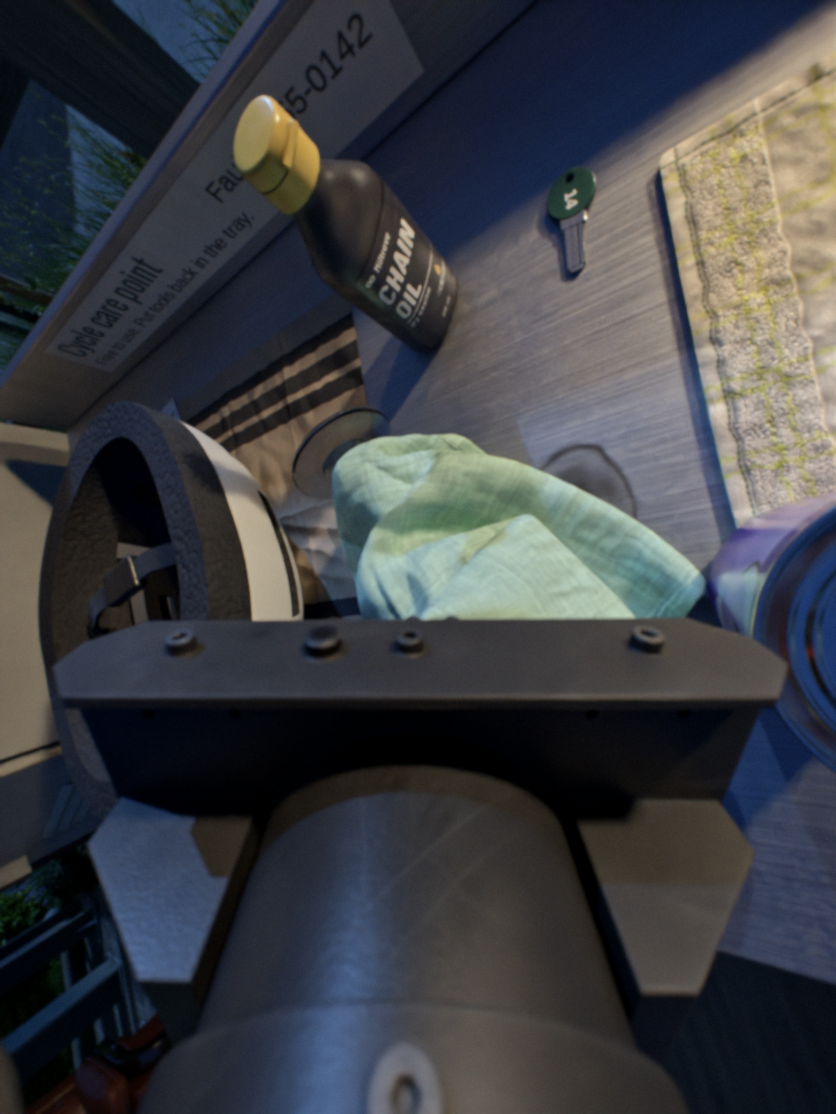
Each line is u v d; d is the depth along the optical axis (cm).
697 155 17.8
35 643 56.3
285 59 21.8
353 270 18.1
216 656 6.4
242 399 35.9
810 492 16.4
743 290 17.2
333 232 16.8
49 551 31.8
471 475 21.0
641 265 19.4
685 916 5.8
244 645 6.7
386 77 23.3
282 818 6.5
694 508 18.8
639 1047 5.6
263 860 6.1
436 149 24.8
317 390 31.0
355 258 17.7
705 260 17.8
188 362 40.2
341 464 23.4
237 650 6.6
